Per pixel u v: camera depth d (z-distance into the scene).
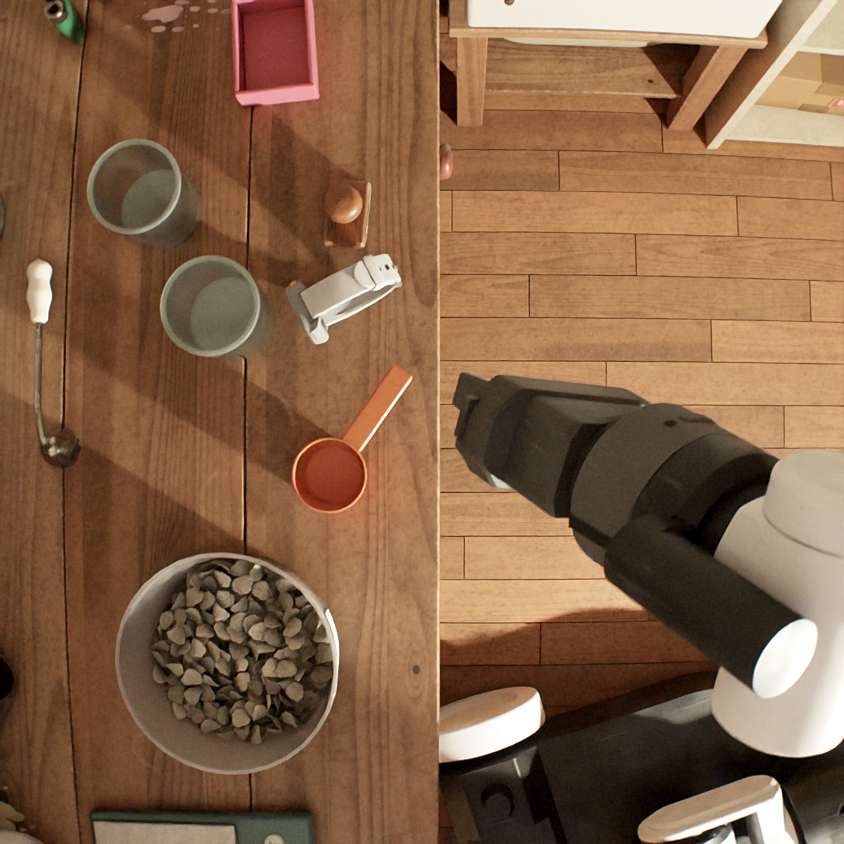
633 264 1.729
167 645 0.833
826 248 1.719
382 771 0.850
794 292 1.719
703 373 1.722
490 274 1.738
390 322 0.857
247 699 0.845
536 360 1.733
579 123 1.736
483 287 1.736
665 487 0.477
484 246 1.737
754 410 1.718
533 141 1.738
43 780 0.859
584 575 1.722
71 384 0.864
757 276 1.722
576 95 1.737
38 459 0.864
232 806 0.854
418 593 0.852
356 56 0.862
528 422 0.554
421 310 0.856
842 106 1.592
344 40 0.862
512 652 1.724
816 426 1.714
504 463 0.568
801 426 1.715
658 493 0.478
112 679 0.859
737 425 1.719
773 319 1.720
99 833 0.832
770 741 0.440
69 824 0.858
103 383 0.863
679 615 0.425
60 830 0.858
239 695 0.831
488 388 0.569
